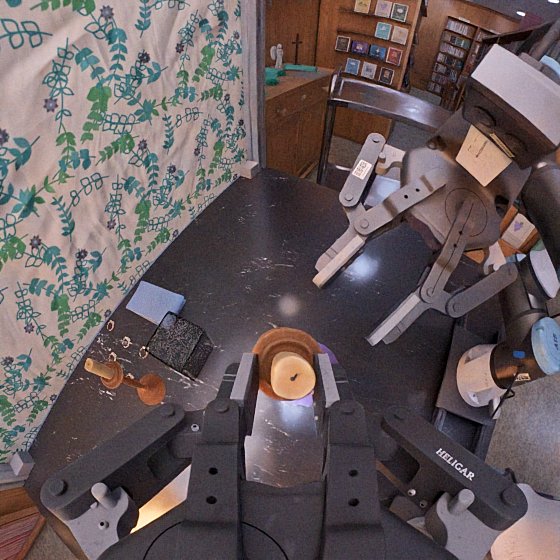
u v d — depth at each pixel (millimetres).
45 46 119
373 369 424
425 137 2564
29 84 131
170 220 527
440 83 4078
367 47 1381
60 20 113
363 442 62
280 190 665
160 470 64
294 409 388
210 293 499
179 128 410
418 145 2388
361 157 143
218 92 437
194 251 553
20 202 196
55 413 331
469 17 2452
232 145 591
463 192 122
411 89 4226
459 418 359
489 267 117
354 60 1538
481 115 64
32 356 279
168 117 370
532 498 92
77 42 147
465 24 2622
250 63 434
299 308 487
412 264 549
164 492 290
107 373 259
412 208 133
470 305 116
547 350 196
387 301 497
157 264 533
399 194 130
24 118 149
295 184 681
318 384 97
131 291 495
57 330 330
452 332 458
